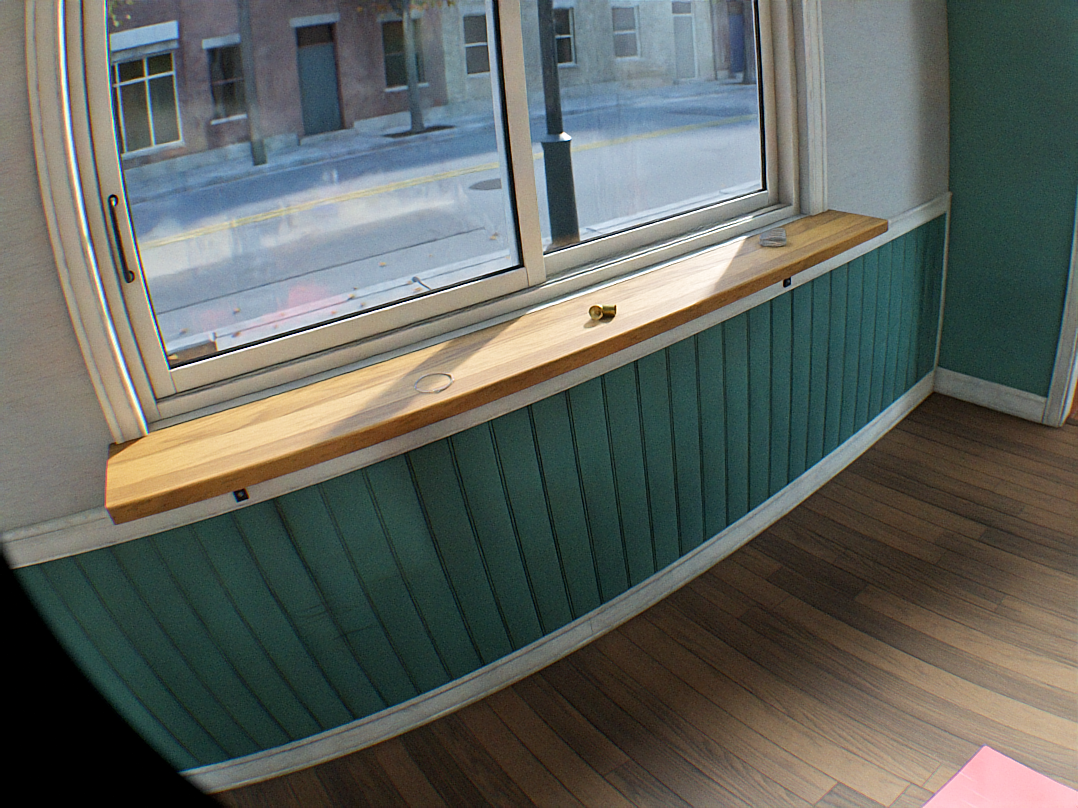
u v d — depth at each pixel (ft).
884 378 7.281
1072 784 2.425
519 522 4.167
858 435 7.086
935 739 3.299
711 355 5.175
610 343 3.655
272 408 2.878
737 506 5.780
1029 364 7.225
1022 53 6.581
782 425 6.013
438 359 3.455
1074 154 6.354
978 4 6.847
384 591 3.509
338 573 3.288
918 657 4.170
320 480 3.182
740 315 5.331
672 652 4.623
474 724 3.798
